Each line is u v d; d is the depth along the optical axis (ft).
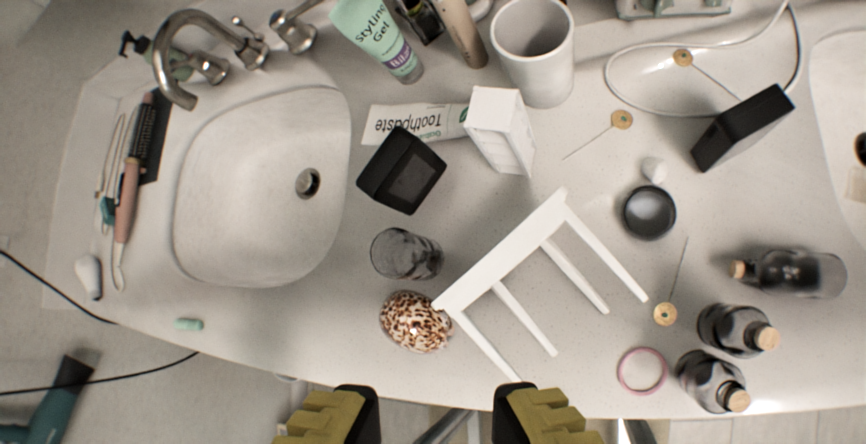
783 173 0.879
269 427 3.916
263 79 1.703
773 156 0.897
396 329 1.078
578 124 1.132
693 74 1.022
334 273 1.344
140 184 1.992
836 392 0.713
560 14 0.924
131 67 2.026
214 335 1.526
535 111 1.189
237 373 3.597
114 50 1.900
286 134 2.235
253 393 3.770
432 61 1.363
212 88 1.870
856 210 1.145
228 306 1.518
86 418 2.024
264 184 2.303
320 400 0.308
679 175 0.997
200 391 3.114
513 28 1.030
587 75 1.147
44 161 1.909
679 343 0.919
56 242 1.956
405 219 1.281
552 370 1.031
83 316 2.150
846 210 1.165
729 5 0.928
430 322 1.095
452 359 1.139
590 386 0.984
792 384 0.771
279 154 2.296
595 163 1.093
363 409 0.309
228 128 2.087
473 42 1.135
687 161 0.994
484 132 0.927
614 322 0.996
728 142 0.745
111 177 2.221
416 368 1.174
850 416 2.402
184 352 3.013
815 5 0.882
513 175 1.178
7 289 1.636
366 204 1.347
